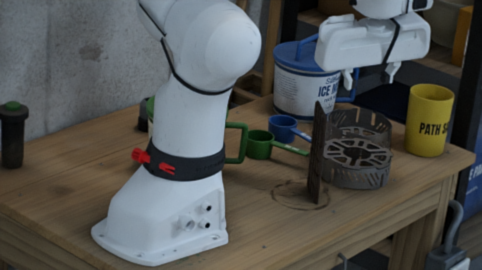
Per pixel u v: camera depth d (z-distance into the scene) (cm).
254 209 200.3
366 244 213.1
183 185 184.0
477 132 237.4
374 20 201.7
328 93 232.9
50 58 216.2
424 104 220.7
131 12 228.5
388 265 242.3
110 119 227.6
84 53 222.5
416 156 225.0
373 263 259.4
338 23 197.0
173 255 182.7
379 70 244.9
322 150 199.7
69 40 218.3
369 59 201.4
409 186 213.3
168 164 183.6
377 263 258.6
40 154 211.5
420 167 220.8
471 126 234.4
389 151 215.6
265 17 261.6
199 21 171.5
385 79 206.2
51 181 202.7
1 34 205.3
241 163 215.6
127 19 228.3
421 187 215.3
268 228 194.9
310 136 228.9
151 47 236.3
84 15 219.1
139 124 223.9
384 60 202.6
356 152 220.4
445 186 229.8
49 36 214.2
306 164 217.7
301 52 235.4
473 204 273.8
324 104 233.6
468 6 240.4
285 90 232.7
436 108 220.6
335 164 209.5
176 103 179.9
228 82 176.1
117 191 201.7
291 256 188.7
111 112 233.7
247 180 209.8
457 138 236.5
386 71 207.1
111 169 208.8
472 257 259.5
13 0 204.8
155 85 241.1
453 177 231.2
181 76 176.4
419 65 238.2
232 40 169.7
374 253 258.4
